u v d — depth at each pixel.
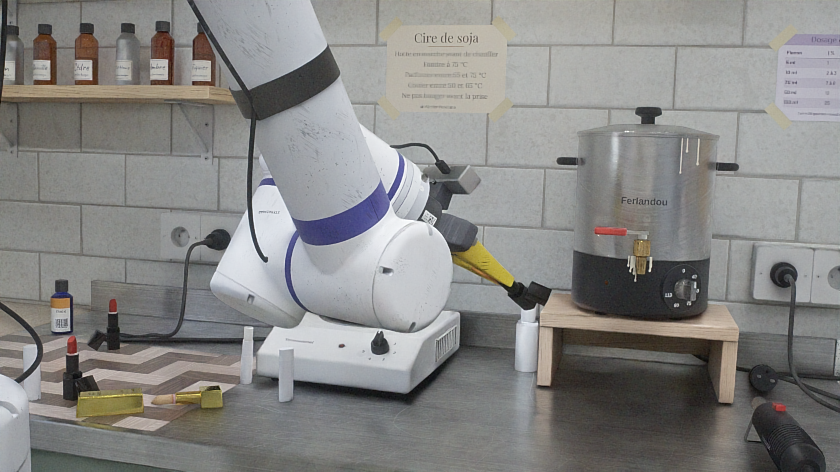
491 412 1.072
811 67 1.276
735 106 1.311
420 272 0.725
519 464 0.893
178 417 1.008
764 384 1.185
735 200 1.324
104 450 0.959
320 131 0.662
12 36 1.532
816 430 1.030
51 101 1.584
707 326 1.123
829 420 1.072
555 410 1.088
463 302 1.451
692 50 1.320
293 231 0.780
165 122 1.569
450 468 0.876
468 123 1.423
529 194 1.407
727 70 1.310
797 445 0.810
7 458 0.421
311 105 0.652
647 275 1.123
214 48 0.642
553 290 1.411
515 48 1.391
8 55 1.525
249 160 0.667
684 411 1.098
